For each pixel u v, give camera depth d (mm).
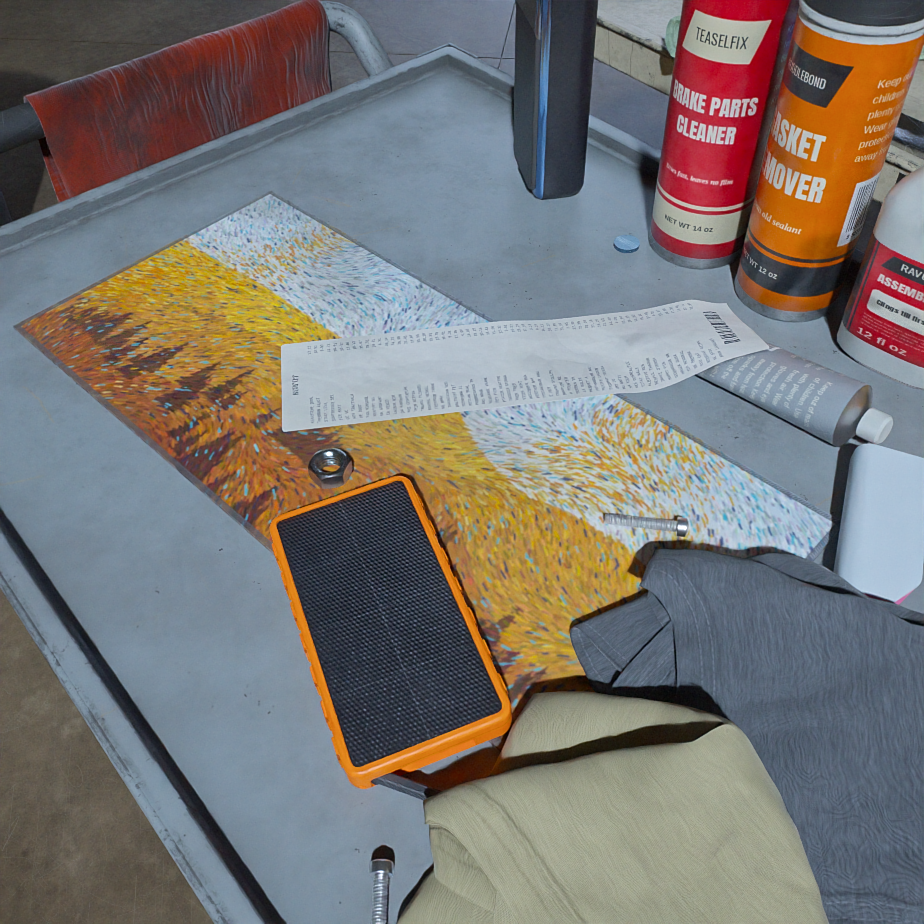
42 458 544
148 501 520
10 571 476
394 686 418
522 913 356
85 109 752
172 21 2943
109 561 494
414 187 724
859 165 525
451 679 419
